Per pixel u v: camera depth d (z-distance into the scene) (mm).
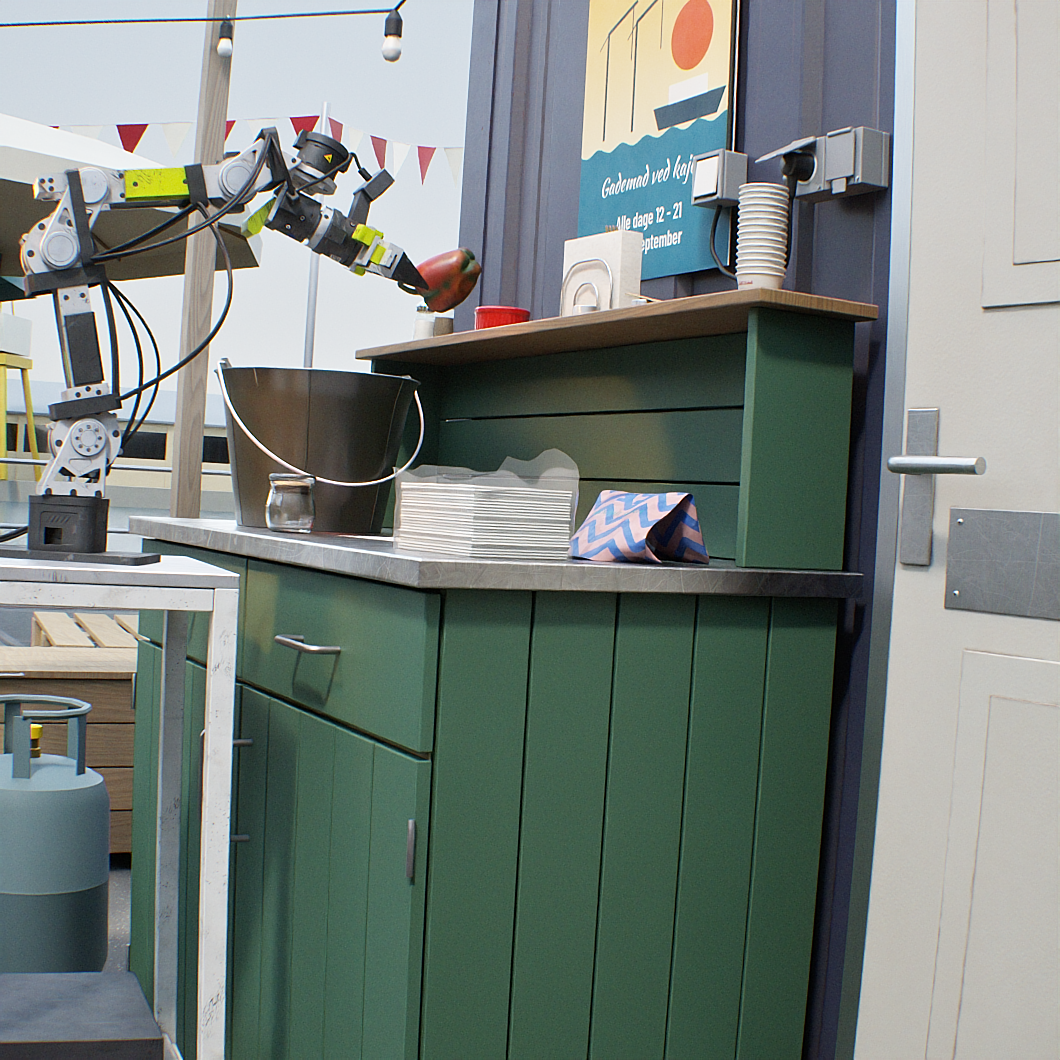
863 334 1872
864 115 1878
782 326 1759
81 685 3650
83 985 1906
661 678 1685
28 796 2601
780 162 1876
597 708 1647
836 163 1818
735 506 1989
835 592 1774
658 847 1694
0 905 2587
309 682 1826
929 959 1505
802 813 1792
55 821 2613
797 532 1781
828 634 1798
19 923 2590
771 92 2021
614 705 1658
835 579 1774
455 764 1567
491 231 2740
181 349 4240
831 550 1807
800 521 1782
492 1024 1601
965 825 1473
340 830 1724
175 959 2036
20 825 2588
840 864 1838
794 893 1792
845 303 1765
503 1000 1606
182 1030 2277
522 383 2516
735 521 1988
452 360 2675
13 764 2624
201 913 1717
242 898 2028
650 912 1693
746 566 1748
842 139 1809
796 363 1770
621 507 1767
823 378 1791
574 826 1640
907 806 1544
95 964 2695
